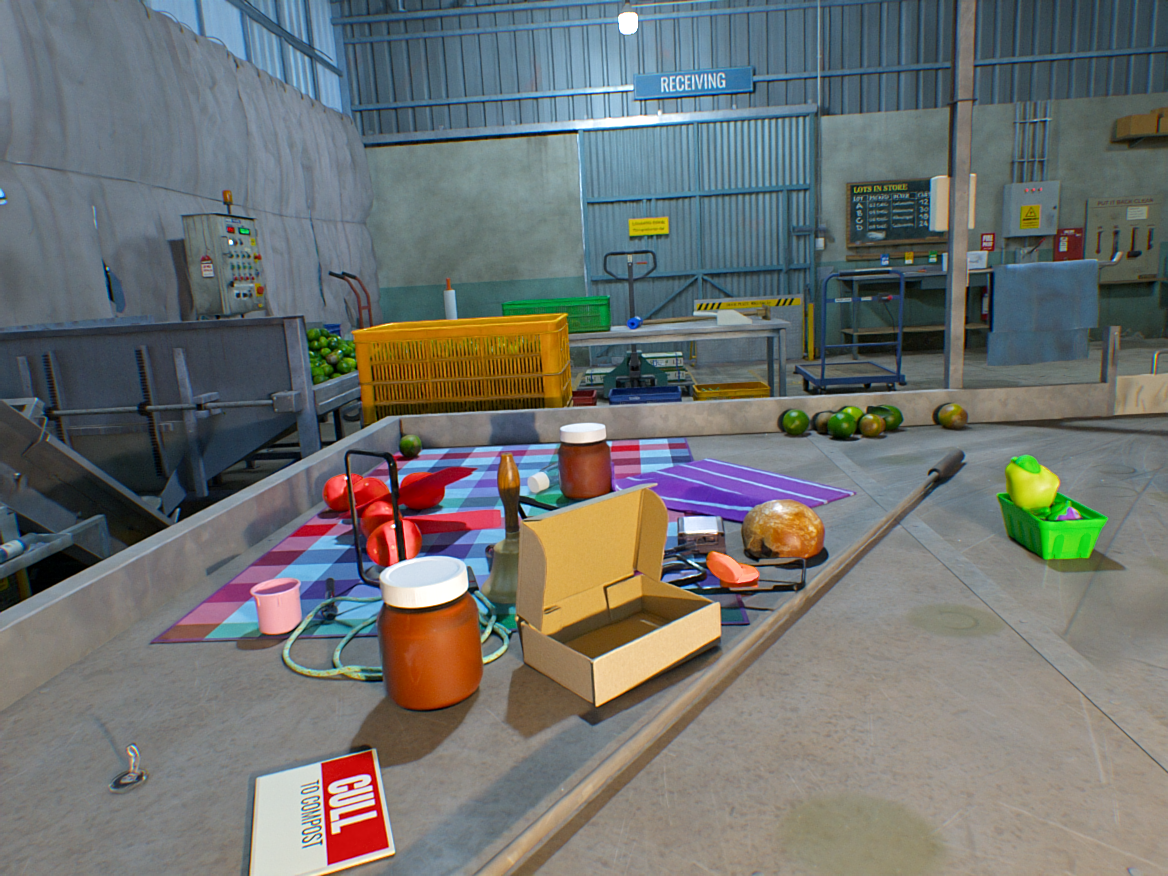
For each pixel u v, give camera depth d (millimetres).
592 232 8892
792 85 8640
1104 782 521
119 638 835
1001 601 797
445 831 511
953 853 467
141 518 2424
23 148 3865
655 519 774
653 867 470
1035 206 8461
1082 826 483
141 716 675
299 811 533
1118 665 665
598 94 8761
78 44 4296
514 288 9093
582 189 8745
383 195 8963
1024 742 568
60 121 4102
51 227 3959
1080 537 886
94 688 729
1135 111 8396
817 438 1582
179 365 2617
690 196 8760
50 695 721
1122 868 449
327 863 483
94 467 2126
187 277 5168
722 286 8924
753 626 776
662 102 8760
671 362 6714
